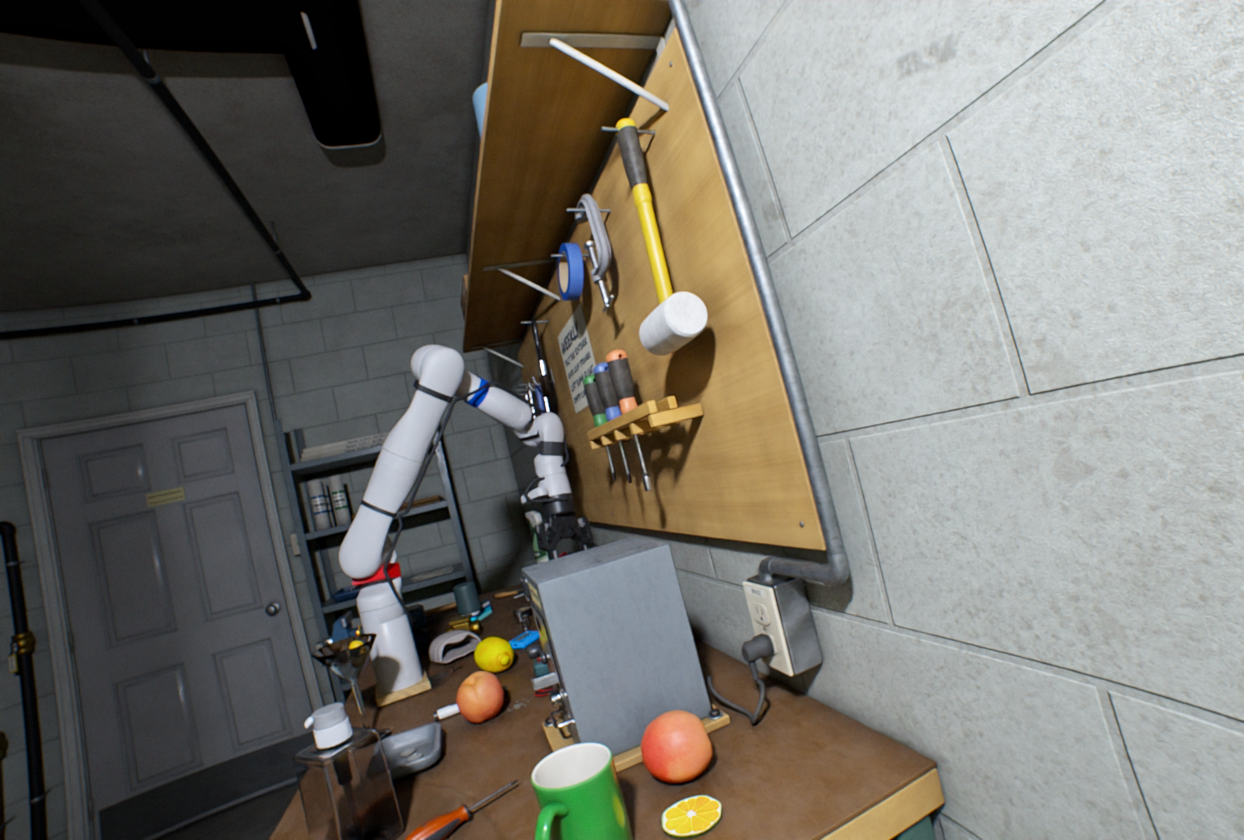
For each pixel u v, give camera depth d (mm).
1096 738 359
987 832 465
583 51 699
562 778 530
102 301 2667
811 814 481
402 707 1017
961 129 364
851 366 525
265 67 1594
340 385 3027
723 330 694
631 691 675
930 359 436
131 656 2508
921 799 494
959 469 430
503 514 3215
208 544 2687
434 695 1051
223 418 2799
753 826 486
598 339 1170
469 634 1314
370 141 1959
